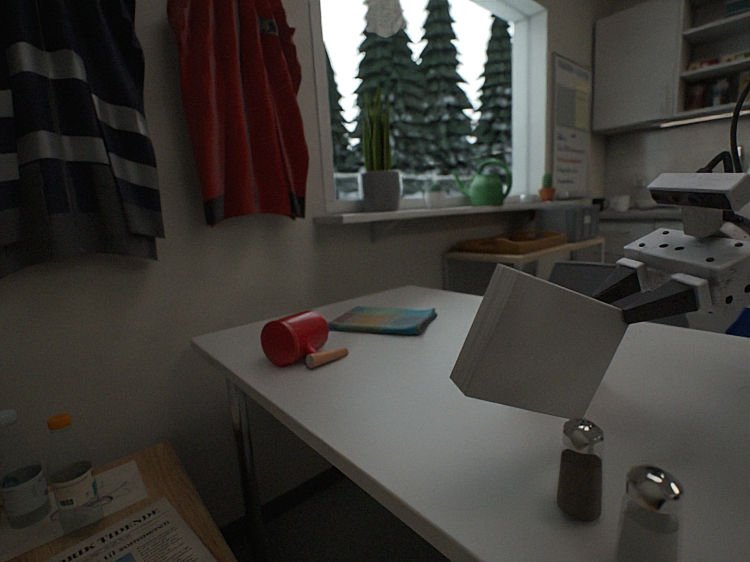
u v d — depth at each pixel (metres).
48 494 0.747
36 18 0.733
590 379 0.383
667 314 0.361
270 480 1.262
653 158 2.631
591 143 2.671
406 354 0.731
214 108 0.934
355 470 0.420
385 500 0.385
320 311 1.086
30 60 0.709
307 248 1.265
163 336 1.006
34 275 0.823
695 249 0.374
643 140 2.657
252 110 1.029
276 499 1.275
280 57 1.017
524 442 0.442
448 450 0.436
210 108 0.902
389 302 1.146
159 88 0.942
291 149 1.098
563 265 1.266
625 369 0.613
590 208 1.860
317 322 0.744
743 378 0.558
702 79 2.295
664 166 2.591
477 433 0.465
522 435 0.456
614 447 0.423
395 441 0.459
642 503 0.255
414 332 0.826
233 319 1.126
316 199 1.269
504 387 0.358
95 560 0.628
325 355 0.694
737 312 1.998
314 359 0.673
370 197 1.279
